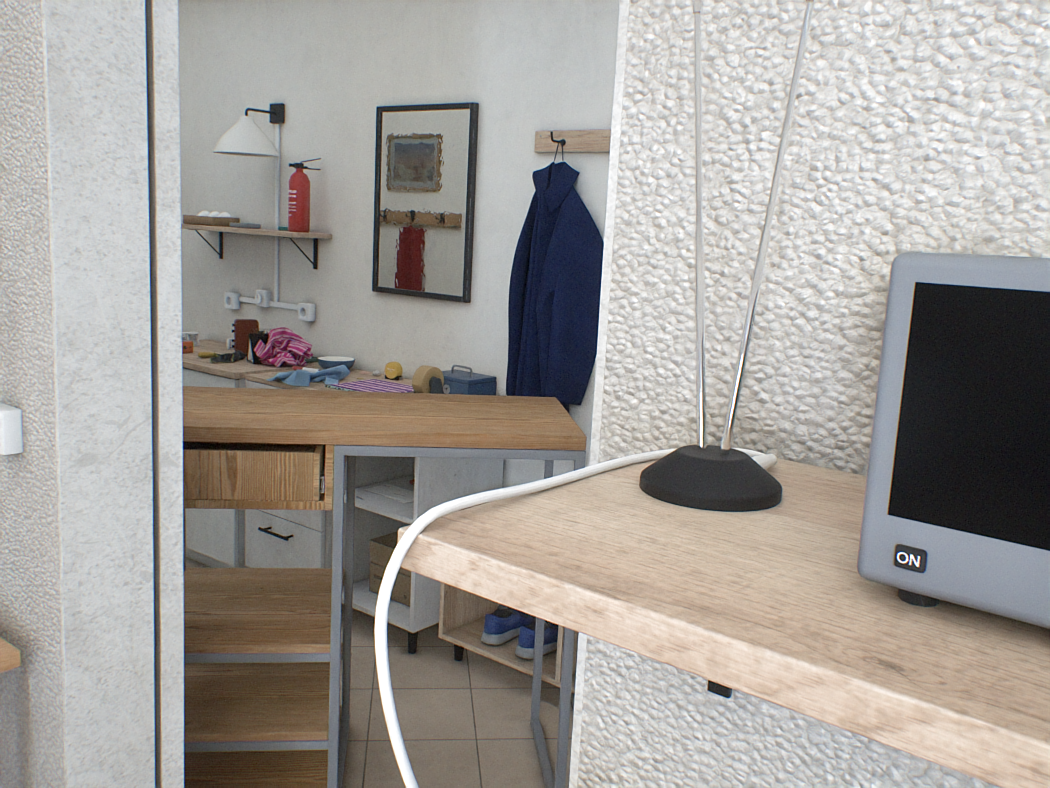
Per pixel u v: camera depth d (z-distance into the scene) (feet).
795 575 1.578
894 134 2.201
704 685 2.651
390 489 11.625
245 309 14.372
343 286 12.982
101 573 5.094
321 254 13.193
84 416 4.897
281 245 13.704
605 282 2.723
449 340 11.880
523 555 1.602
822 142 2.304
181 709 5.615
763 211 2.410
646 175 2.607
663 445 2.656
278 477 7.154
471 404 8.411
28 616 5.218
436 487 10.618
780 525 1.846
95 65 4.690
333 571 7.335
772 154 2.383
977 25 2.075
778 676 1.281
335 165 12.841
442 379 10.639
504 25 10.879
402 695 9.950
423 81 11.720
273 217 13.751
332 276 13.099
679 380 2.605
